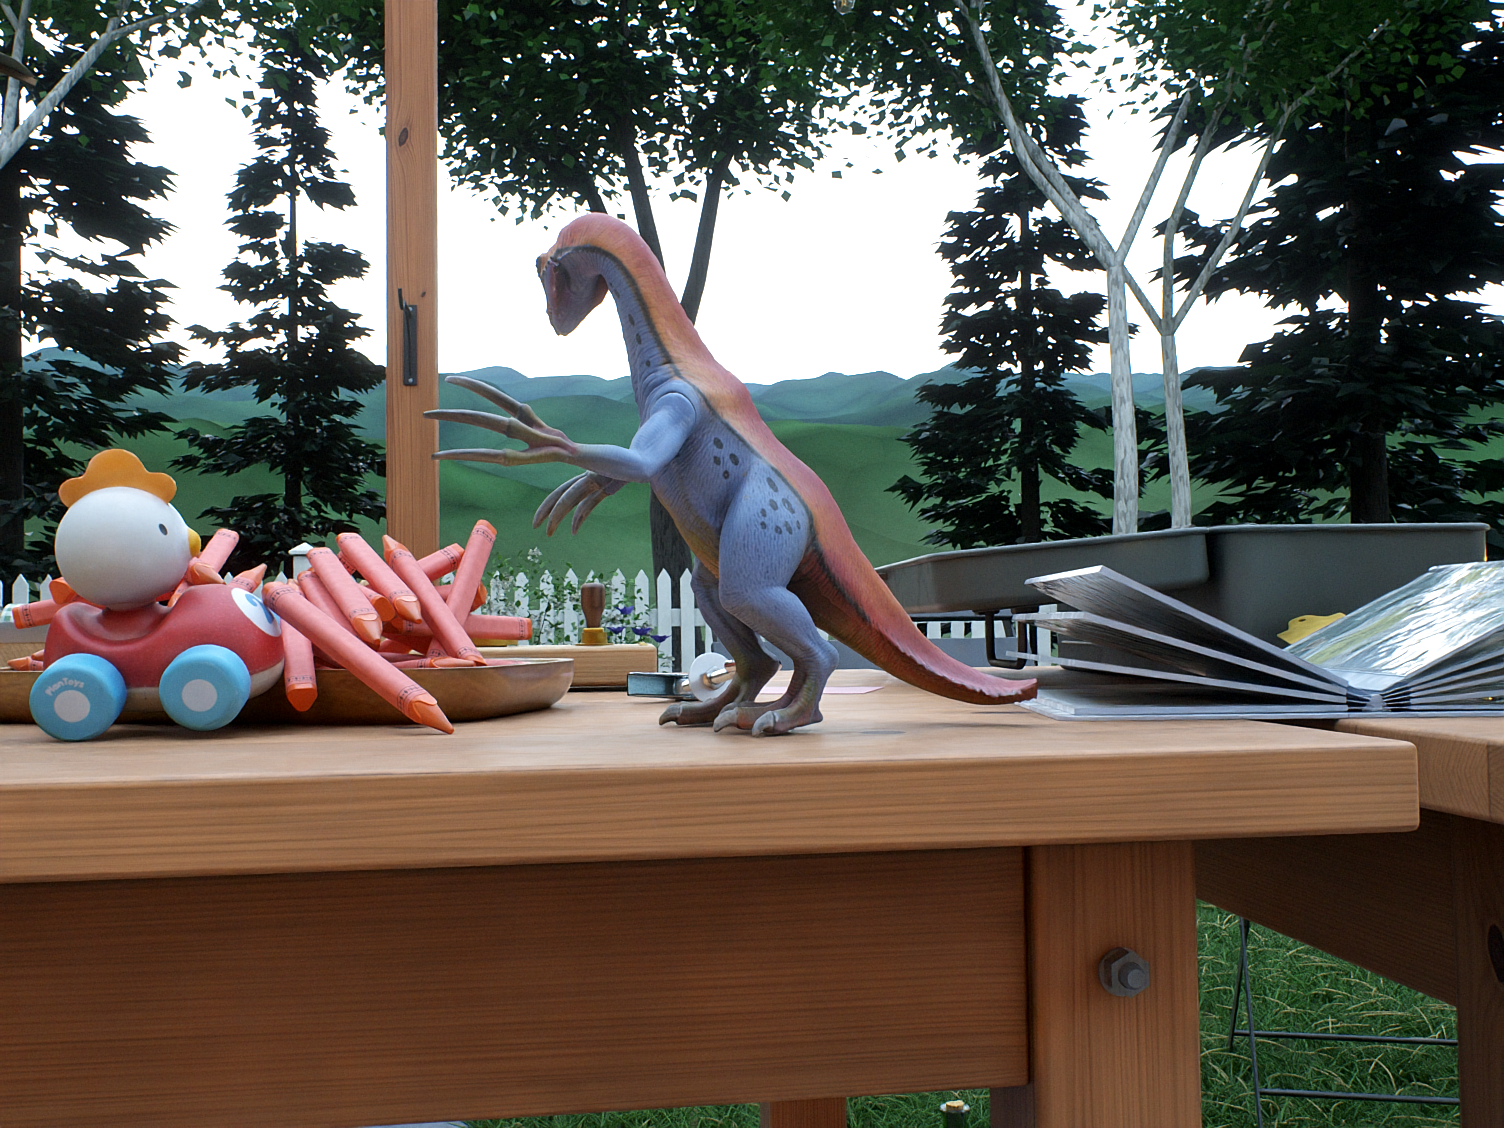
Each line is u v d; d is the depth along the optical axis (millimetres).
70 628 527
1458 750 468
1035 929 471
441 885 450
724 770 406
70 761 430
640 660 840
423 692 526
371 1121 444
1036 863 471
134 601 530
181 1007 437
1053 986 469
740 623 546
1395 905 601
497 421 467
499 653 832
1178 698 630
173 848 384
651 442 488
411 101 2638
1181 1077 474
